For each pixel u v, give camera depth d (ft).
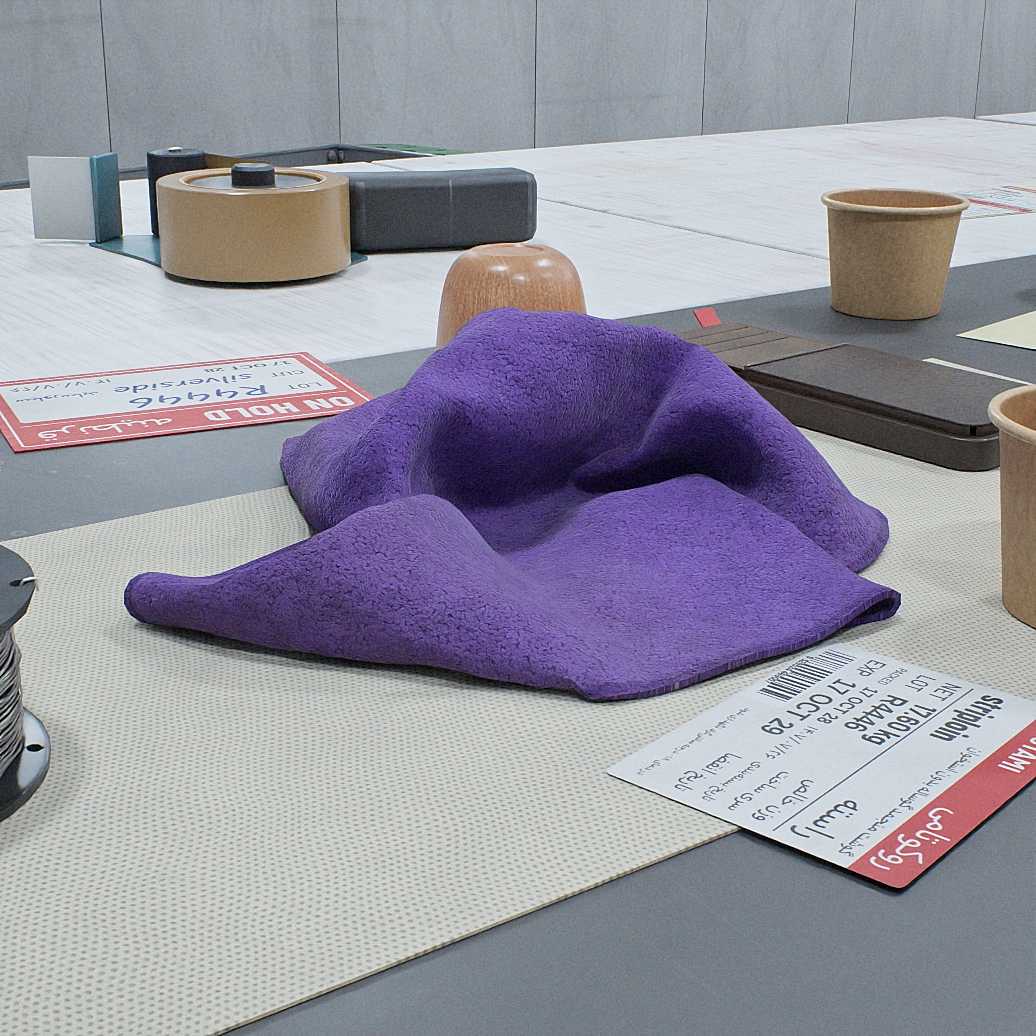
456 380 1.612
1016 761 1.253
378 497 1.536
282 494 1.846
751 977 0.998
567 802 1.192
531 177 3.320
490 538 1.689
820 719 1.318
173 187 2.928
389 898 1.071
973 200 3.992
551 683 1.350
